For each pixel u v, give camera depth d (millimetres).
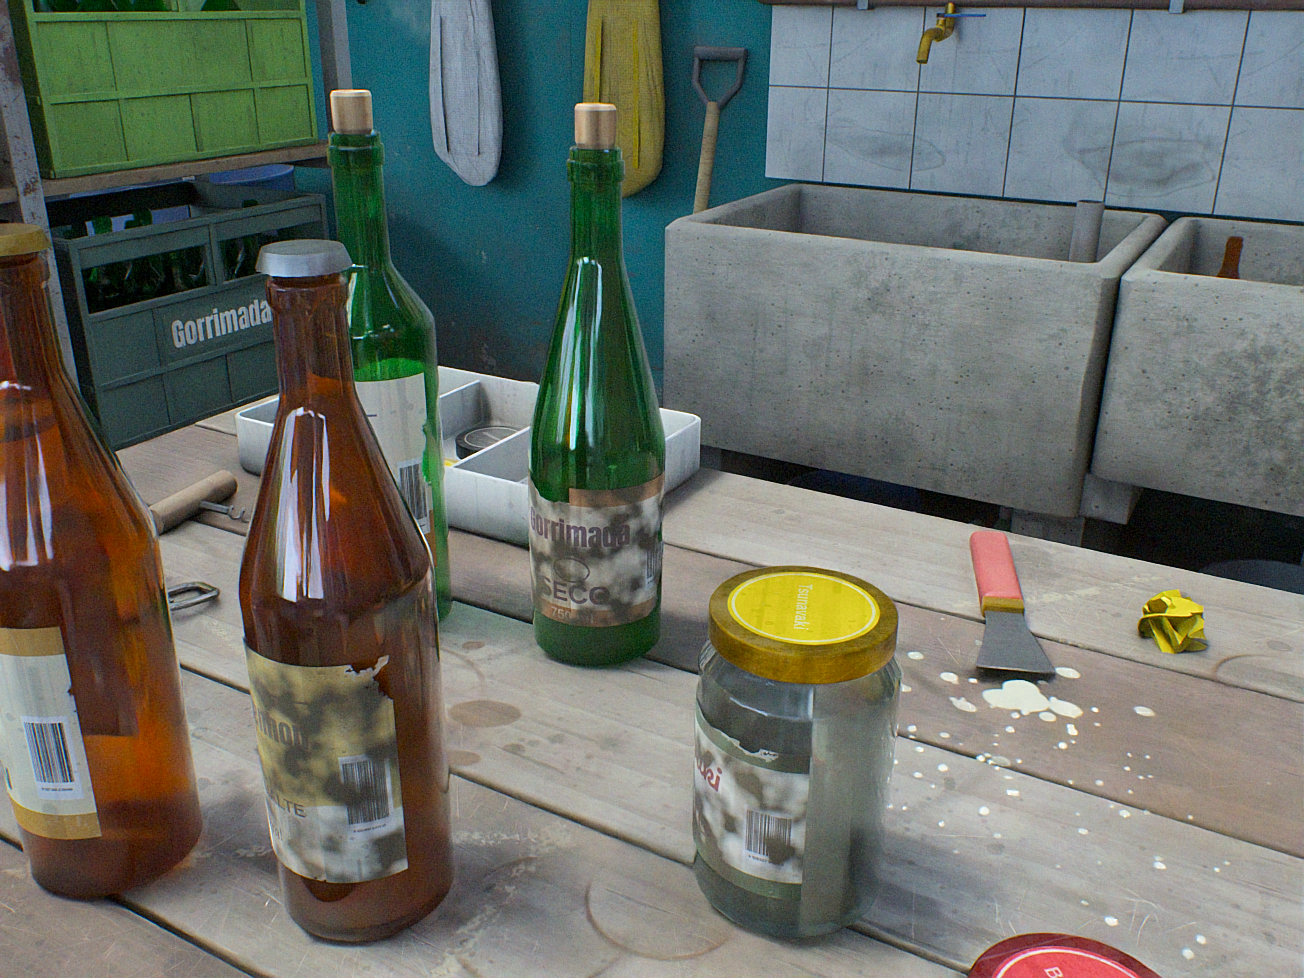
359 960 489
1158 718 658
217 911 515
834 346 2066
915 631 747
